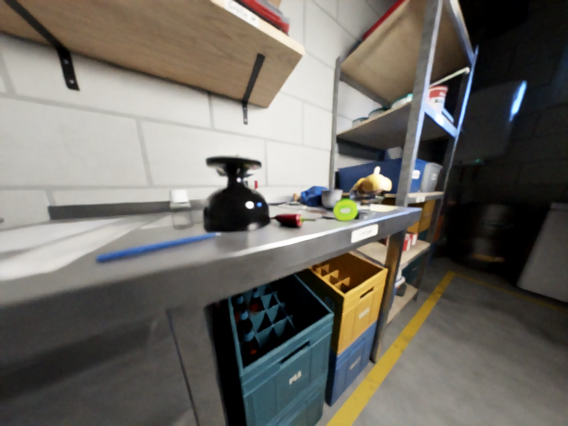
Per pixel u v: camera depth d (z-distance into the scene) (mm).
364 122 677
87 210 411
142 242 201
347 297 421
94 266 135
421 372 642
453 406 534
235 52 369
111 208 436
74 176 396
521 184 1342
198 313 183
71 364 116
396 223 389
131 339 137
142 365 160
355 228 284
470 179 1621
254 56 382
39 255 158
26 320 93
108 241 204
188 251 169
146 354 133
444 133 803
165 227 284
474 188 1603
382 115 604
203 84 480
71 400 134
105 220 362
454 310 967
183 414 199
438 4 422
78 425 140
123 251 154
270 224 298
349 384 593
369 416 519
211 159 235
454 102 1661
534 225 1232
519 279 1117
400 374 638
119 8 270
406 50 666
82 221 354
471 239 1436
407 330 841
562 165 1165
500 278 1288
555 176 1195
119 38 324
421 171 680
